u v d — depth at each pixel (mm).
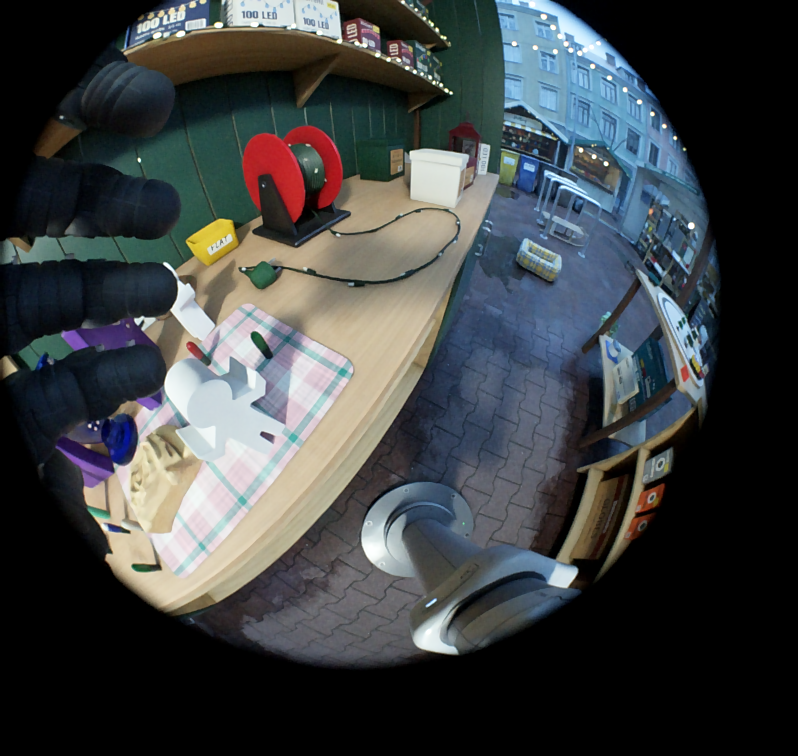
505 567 84
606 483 295
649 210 1440
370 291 285
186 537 75
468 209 482
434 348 889
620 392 537
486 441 816
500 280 1614
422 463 799
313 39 189
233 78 262
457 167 409
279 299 287
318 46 225
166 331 260
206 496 113
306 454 152
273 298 290
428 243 363
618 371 611
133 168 212
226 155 380
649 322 962
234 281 329
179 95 198
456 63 569
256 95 338
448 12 293
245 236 455
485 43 379
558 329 1197
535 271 1613
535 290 1500
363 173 703
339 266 330
